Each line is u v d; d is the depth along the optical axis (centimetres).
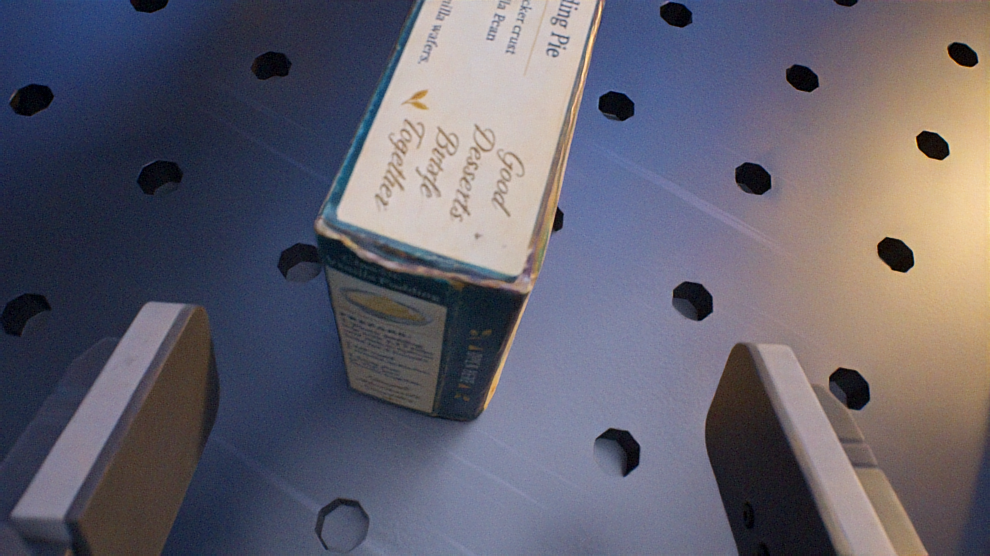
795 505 8.3
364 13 24.1
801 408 9.1
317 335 19.0
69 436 7.6
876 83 25.4
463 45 12.4
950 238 22.7
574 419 18.8
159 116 21.4
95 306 18.6
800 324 20.8
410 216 11.0
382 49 23.5
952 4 27.7
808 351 20.4
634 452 19.1
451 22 12.5
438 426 18.3
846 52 25.9
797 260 21.7
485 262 10.9
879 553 7.4
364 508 17.2
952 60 26.3
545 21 12.9
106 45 22.3
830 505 7.9
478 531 17.3
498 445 18.3
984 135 24.9
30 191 19.9
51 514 6.8
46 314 19.6
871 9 27.0
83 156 20.5
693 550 17.7
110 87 21.7
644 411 19.1
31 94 21.7
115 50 22.3
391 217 10.9
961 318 21.5
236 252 19.8
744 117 23.9
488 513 17.5
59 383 8.8
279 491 17.2
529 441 18.4
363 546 16.9
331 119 22.0
